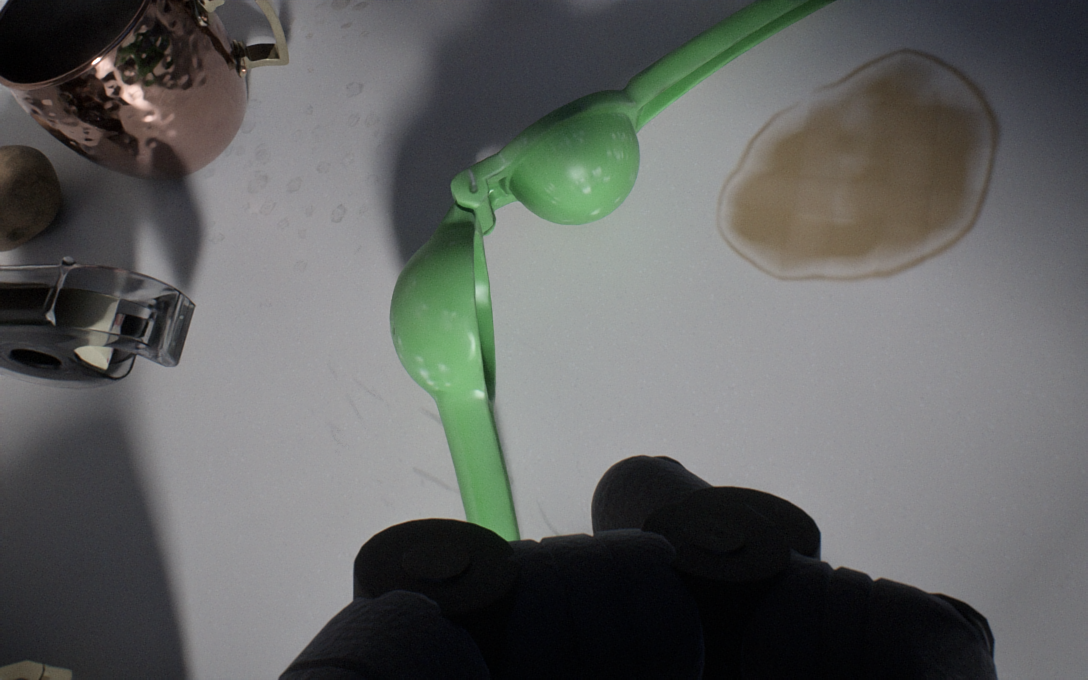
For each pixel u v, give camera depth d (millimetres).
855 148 392
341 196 472
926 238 363
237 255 474
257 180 497
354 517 381
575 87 459
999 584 301
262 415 421
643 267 396
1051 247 348
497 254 423
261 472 406
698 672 146
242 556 389
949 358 339
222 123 495
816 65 420
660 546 154
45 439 454
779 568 151
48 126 465
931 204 370
